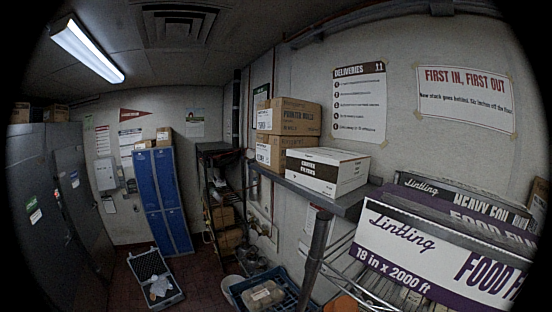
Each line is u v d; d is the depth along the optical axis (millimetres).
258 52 1141
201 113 2166
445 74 253
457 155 280
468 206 177
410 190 212
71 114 783
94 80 700
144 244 1909
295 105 655
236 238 1893
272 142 702
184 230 1969
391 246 162
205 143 2100
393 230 161
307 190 515
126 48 560
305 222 986
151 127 1763
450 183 231
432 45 251
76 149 837
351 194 481
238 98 1534
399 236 153
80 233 699
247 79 1491
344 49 578
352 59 561
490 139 155
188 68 1318
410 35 306
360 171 519
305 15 608
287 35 854
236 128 1603
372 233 189
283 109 627
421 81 343
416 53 320
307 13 586
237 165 1974
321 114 781
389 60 423
